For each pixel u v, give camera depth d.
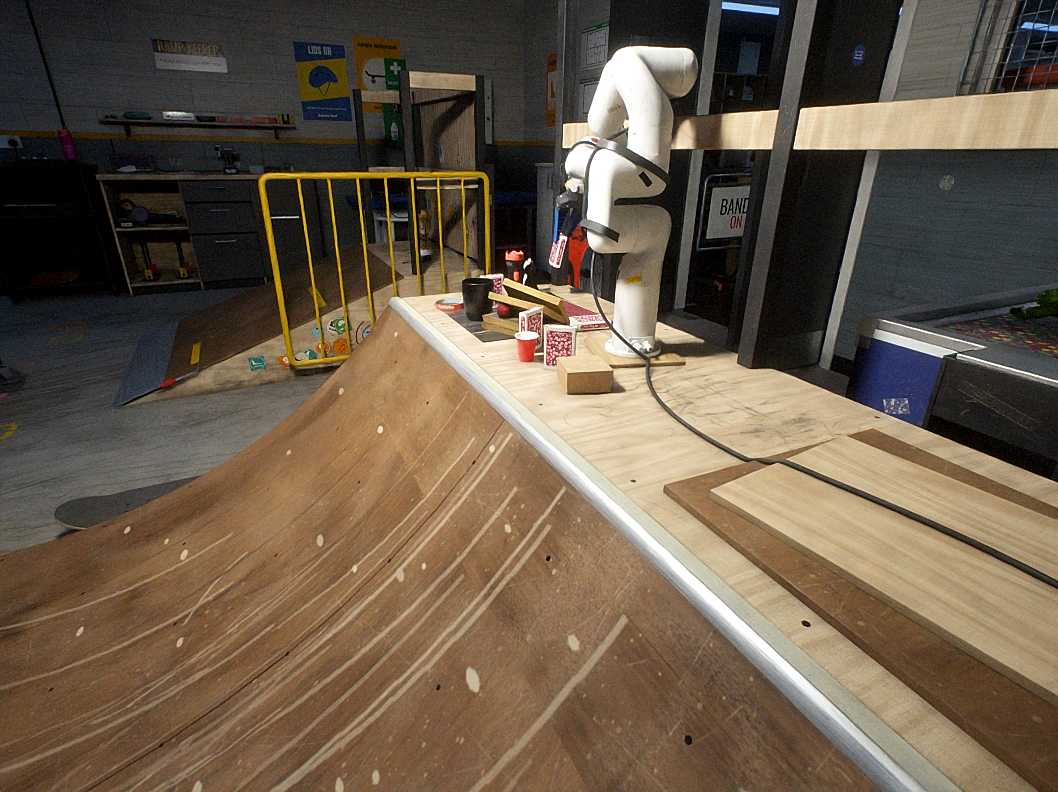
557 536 0.809
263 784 0.844
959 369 1.025
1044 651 0.523
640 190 1.153
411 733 0.777
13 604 1.408
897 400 1.219
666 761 0.564
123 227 4.497
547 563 0.798
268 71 4.969
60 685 1.165
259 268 4.927
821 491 0.755
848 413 1.034
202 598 1.254
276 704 0.944
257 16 4.810
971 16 2.406
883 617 0.572
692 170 4.040
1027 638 0.536
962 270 2.569
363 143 3.814
